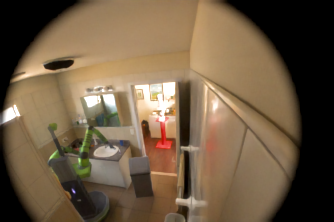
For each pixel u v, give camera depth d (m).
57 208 1.070
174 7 0.410
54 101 2.463
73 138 2.972
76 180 1.621
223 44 0.165
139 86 4.387
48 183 1.010
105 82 2.279
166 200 2.377
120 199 2.491
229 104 0.129
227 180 0.130
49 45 0.598
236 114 0.115
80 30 0.510
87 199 1.798
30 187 0.851
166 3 0.375
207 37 0.286
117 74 2.173
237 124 0.109
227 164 0.134
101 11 0.374
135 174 2.212
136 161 2.257
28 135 0.861
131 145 2.790
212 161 0.215
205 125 0.308
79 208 1.824
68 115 2.822
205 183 0.280
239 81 0.121
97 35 0.634
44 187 0.970
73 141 2.956
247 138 0.088
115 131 2.720
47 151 2.331
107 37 0.706
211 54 0.255
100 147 2.728
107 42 0.823
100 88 2.322
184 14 0.482
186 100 2.095
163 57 1.894
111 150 2.747
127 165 2.693
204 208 0.269
